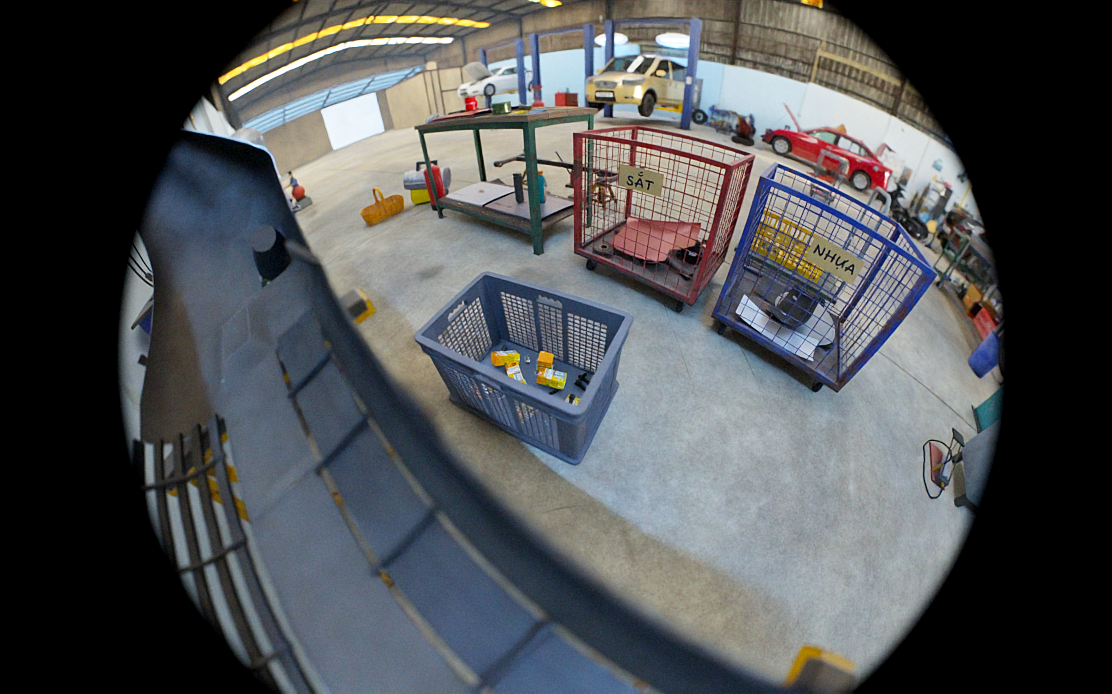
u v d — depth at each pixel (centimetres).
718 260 147.9
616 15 759.1
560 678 14.6
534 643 16.0
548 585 18.0
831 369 91.3
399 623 18.1
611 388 109.4
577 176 122.4
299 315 40.7
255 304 38.4
